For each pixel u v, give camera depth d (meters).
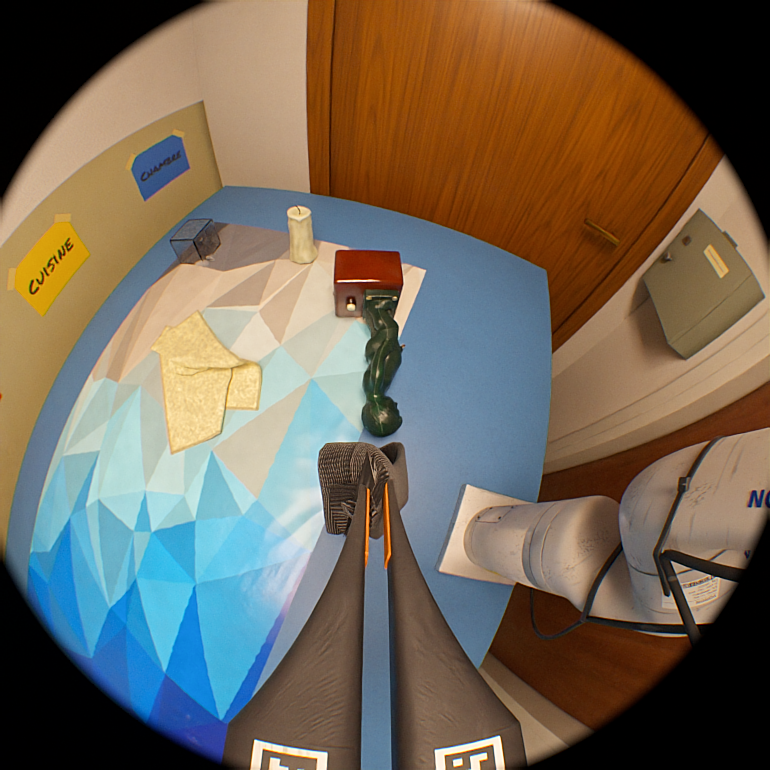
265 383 0.407
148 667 0.165
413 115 0.457
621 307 0.680
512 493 0.367
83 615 0.166
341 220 0.601
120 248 0.504
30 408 0.318
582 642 0.405
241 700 0.180
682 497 0.063
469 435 0.402
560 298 0.773
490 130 0.431
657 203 0.347
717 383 0.286
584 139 0.339
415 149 0.542
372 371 0.351
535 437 0.408
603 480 0.712
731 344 0.248
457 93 0.374
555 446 0.946
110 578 0.227
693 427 0.395
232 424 0.374
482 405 0.425
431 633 0.060
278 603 0.273
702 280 0.289
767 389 0.159
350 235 0.576
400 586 0.078
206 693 0.171
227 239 0.550
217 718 0.146
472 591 0.300
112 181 0.364
